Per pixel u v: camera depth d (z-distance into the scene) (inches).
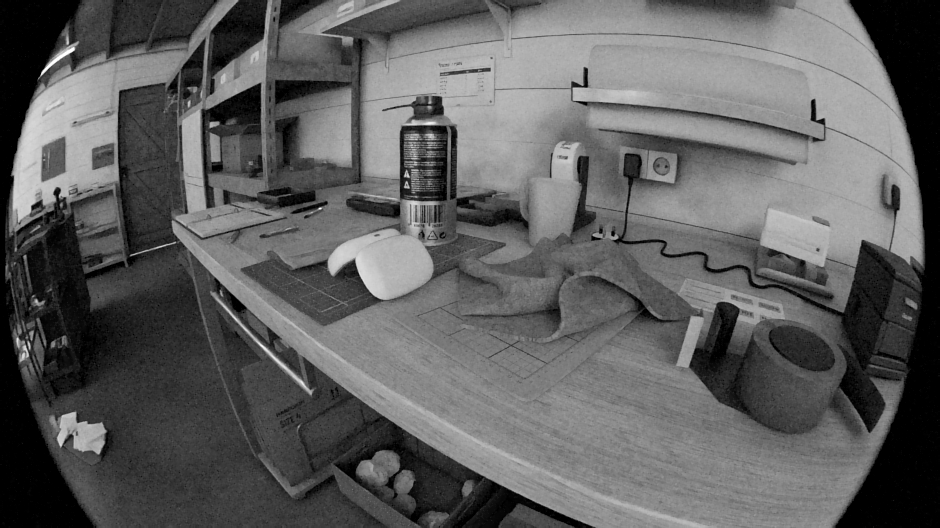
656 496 6.37
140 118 111.63
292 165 53.90
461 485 42.49
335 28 39.42
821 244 16.85
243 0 46.27
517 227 29.31
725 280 18.87
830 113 17.49
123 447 34.18
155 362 58.68
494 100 38.23
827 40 14.60
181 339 69.11
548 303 14.40
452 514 32.14
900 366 4.91
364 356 12.09
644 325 14.23
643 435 8.38
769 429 7.41
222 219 29.73
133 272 104.70
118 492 24.78
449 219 23.95
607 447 8.14
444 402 10.06
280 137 60.51
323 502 37.82
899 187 11.44
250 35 67.97
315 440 40.96
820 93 17.63
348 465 40.26
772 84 16.67
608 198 33.57
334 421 43.36
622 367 11.51
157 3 68.69
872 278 8.68
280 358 17.32
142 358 58.67
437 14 36.72
